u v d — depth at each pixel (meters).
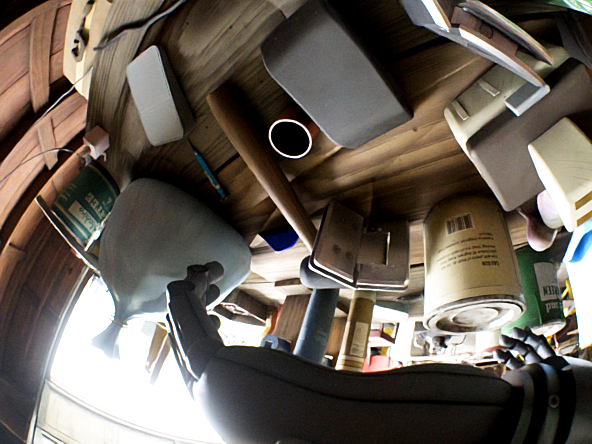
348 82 0.131
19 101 0.227
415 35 0.115
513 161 0.096
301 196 0.286
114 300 0.282
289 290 0.506
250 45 0.154
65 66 0.285
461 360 2.098
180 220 0.292
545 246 0.147
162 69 0.171
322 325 0.347
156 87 0.186
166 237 0.278
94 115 0.255
